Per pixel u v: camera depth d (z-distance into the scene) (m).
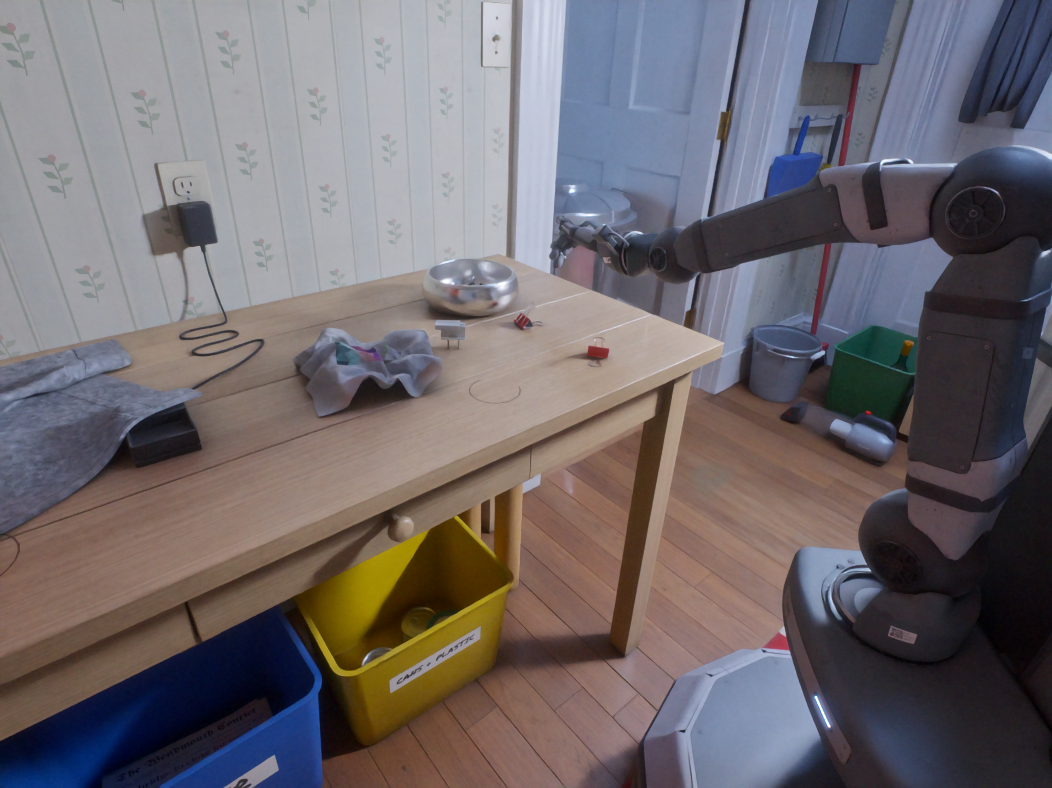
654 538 1.169
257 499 0.604
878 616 0.606
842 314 2.527
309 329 0.974
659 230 2.301
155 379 0.815
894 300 2.448
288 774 0.958
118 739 1.027
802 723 0.923
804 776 0.853
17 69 0.765
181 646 0.588
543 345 0.945
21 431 0.689
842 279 2.489
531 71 1.250
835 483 1.886
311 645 1.319
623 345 0.954
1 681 0.446
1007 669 0.609
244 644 1.135
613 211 2.039
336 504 0.601
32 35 0.762
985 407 0.507
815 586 0.702
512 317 1.043
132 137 0.872
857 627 0.630
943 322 0.518
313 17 0.963
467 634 1.147
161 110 0.882
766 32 1.807
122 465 0.646
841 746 0.573
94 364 0.803
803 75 1.936
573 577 1.516
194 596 0.526
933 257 2.305
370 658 1.173
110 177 0.874
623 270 0.856
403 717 1.146
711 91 1.960
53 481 0.612
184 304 1.009
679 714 0.955
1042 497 0.592
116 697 1.000
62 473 0.624
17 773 0.845
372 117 1.090
